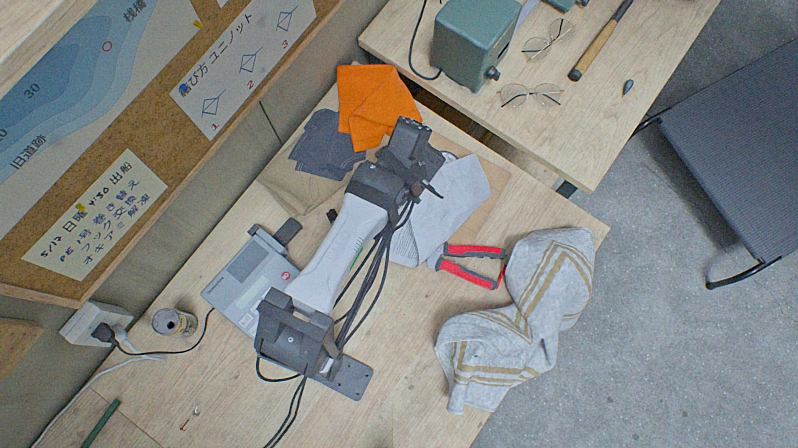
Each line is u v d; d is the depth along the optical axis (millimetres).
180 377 1101
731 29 2144
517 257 1085
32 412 1005
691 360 1836
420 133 809
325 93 1267
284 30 935
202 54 791
